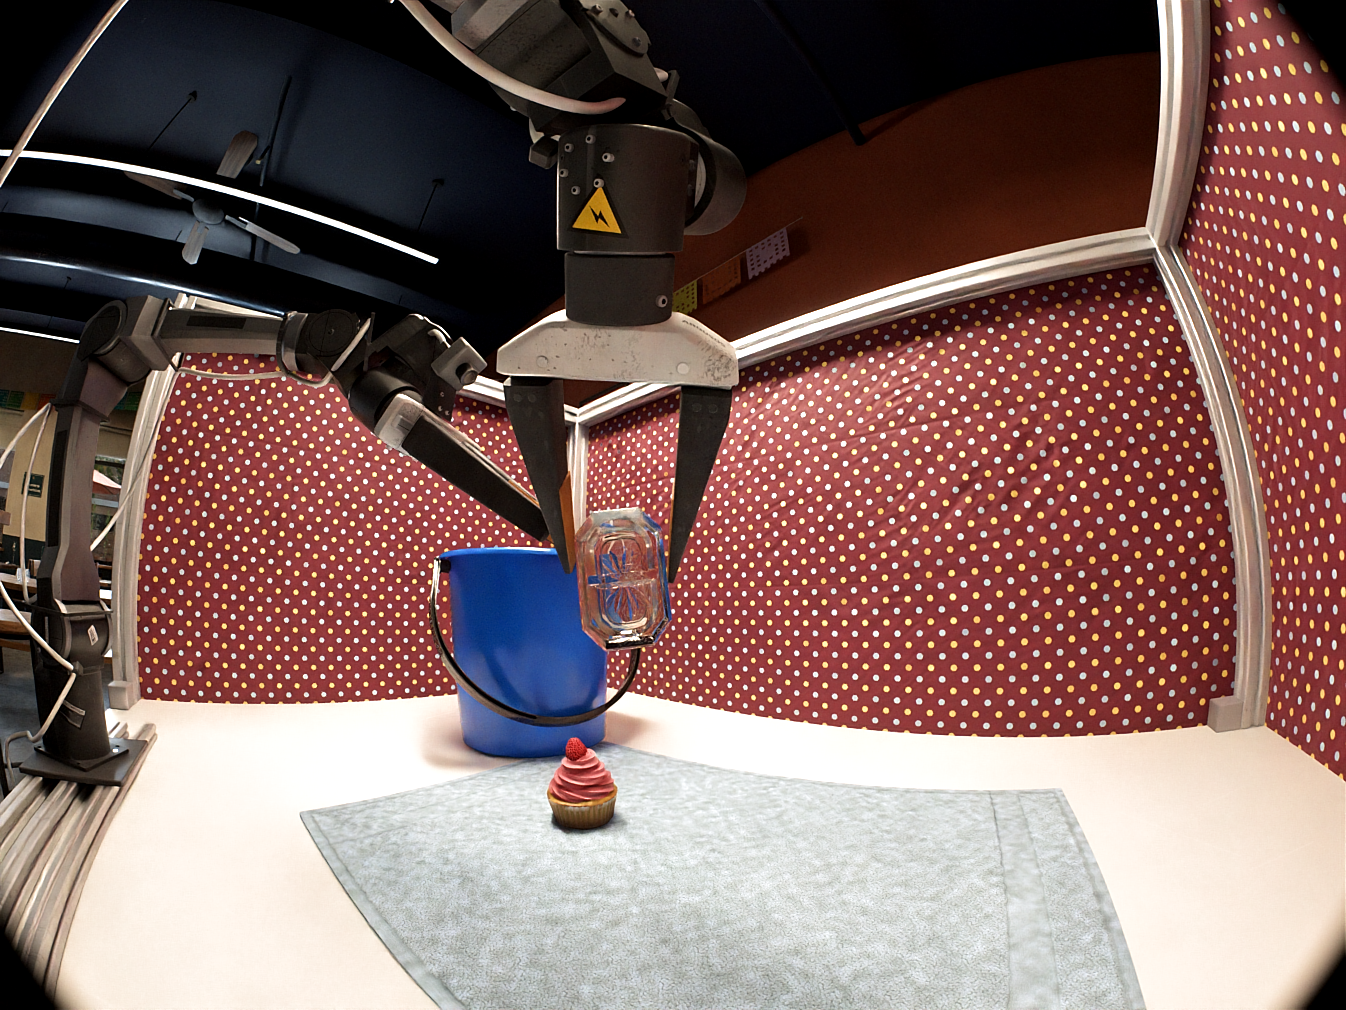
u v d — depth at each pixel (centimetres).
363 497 71.5
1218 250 21.3
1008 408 51.5
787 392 75.7
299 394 62.2
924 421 59.6
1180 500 34.5
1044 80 100.8
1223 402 27.9
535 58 11.8
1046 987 9.3
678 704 81.7
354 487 70.2
